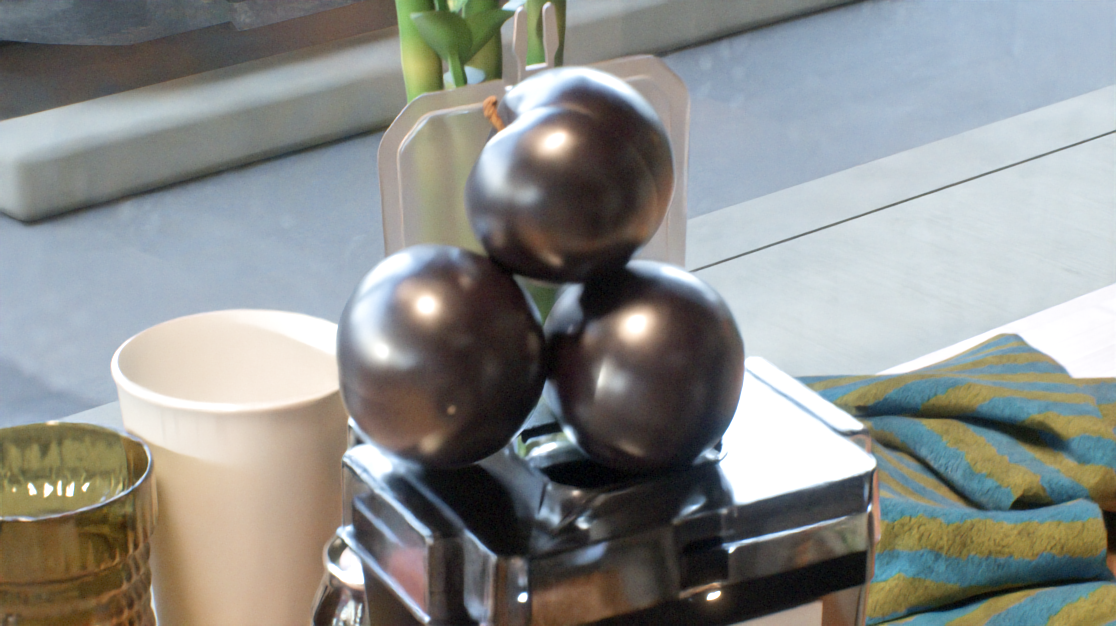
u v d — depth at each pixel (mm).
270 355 1039
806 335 3705
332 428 979
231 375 1041
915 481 1132
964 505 1134
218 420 958
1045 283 3859
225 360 1039
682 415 797
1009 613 1062
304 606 1002
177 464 971
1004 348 1222
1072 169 4282
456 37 942
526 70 826
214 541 981
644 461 808
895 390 1170
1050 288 3843
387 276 791
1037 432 1151
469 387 781
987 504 1119
